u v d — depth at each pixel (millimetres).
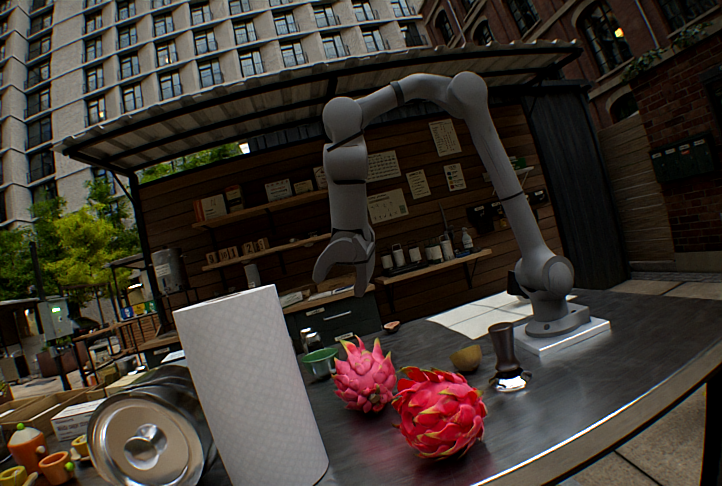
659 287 2902
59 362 4153
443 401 335
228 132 2529
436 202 2888
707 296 2231
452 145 2923
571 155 3459
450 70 2389
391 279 2447
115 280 8897
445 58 2052
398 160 2860
